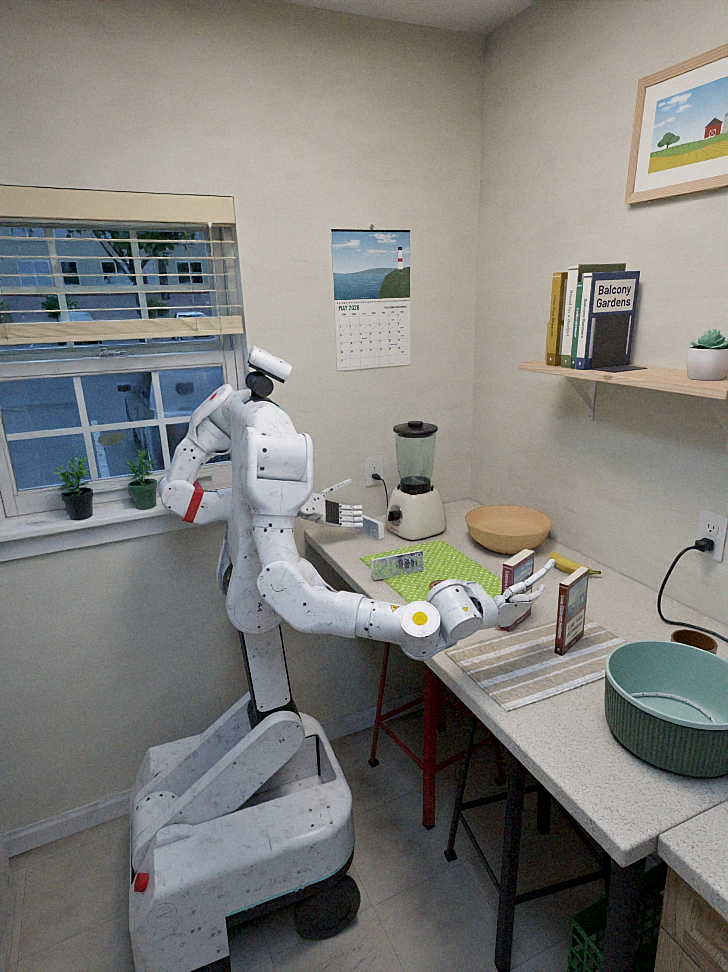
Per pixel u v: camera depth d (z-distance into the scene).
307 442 1.255
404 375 2.126
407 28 1.819
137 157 1.616
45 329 1.631
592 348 1.511
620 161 1.543
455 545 1.952
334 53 1.752
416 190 1.962
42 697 1.897
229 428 1.623
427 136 1.930
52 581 1.814
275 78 1.705
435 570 1.773
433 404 2.209
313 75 1.744
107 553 1.859
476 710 1.223
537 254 1.853
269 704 1.637
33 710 1.897
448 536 2.024
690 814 0.958
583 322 1.494
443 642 1.192
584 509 1.836
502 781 2.182
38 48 1.478
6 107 1.481
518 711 1.187
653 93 1.419
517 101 1.838
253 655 1.577
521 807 1.510
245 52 1.658
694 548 1.449
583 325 1.495
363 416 2.101
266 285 1.842
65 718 1.946
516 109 1.846
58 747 1.963
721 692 1.140
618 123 1.533
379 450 2.165
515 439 2.082
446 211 2.026
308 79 1.741
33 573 1.786
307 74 1.736
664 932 0.989
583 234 1.681
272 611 1.500
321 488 2.108
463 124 1.970
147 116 1.602
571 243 1.725
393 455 2.196
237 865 1.501
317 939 1.681
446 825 2.029
